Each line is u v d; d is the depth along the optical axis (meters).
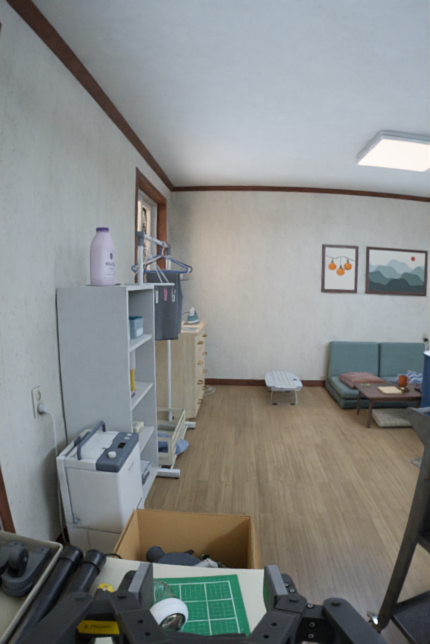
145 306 1.996
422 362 3.936
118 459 1.308
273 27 1.192
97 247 1.568
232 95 1.837
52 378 1.524
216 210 4.044
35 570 0.623
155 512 1.197
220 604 0.610
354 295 4.070
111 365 1.559
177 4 1.056
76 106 1.549
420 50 1.187
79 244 1.757
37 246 1.359
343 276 4.033
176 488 2.119
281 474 2.282
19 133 1.134
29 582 0.591
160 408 2.844
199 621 0.567
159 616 0.514
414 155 2.355
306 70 1.517
